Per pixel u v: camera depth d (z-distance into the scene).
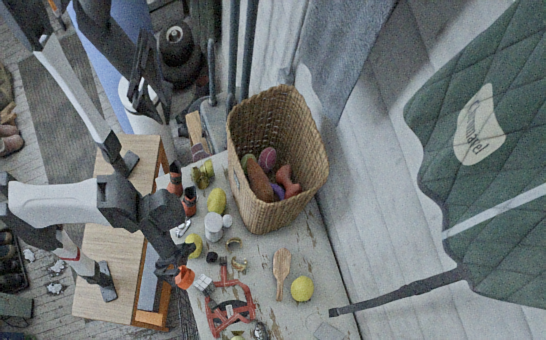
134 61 0.369
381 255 0.479
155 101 0.953
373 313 0.552
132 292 0.768
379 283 0.504
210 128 0.815
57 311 1.463
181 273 0.560
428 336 0.423
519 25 0.172
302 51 0.405
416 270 0.410
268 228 0.619
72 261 0.540
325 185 0.590
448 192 0.247
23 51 1.525
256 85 0.807
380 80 0.375
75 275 1.444
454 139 0.223
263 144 0.624
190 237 0.618
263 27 0.662
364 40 0.292
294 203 0.513
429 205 0.357
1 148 1.513
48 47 0.443
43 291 1.480
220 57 1.073
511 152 0.195
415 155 0.356
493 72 0.192
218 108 0.812
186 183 0.693
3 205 0.317
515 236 0.203
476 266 0.243
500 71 0.188
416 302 0.427
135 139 0.774
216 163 0.681
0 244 1.494
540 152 0.181
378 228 0.468
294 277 0.644
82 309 0.794
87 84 1.449
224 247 0.674
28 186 0.321
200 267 0.684
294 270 0.644
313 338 0.635
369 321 0.572
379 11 0.266
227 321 0.661
